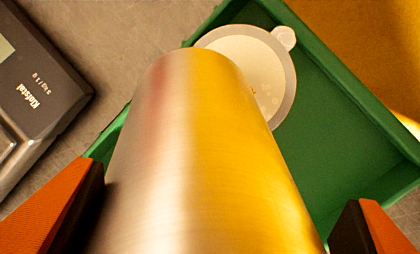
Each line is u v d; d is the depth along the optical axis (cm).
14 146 30.9
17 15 32.6
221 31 21.9
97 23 33.0
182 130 7.2
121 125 30.0
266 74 21.7
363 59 103.7
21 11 33.8
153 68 12.4
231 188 5.5
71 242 5.6
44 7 34.1
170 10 31.0
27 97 31.5
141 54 32.4
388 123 23.6
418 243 29.1
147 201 5.4
